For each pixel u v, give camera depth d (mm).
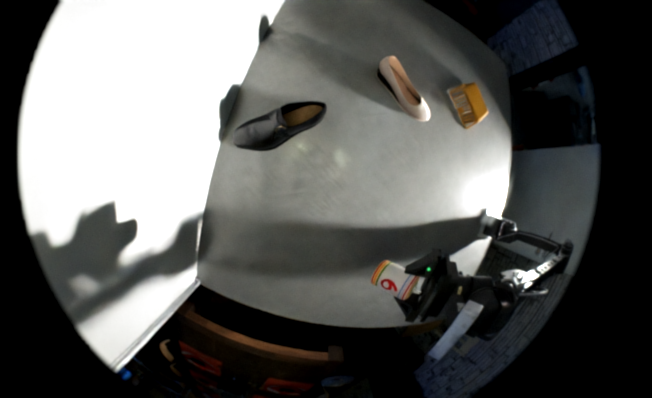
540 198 498
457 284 154
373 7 597
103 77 120
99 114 134
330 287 560
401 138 578
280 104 583
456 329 85
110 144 169
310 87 584
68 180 82
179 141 364
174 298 385
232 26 388
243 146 550
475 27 1348
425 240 564
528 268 404
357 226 568
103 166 158
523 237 292
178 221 418
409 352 817
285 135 500
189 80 329
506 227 402
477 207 566
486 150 574
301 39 591
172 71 267
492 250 908
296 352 526
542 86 770
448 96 583
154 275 297
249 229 569
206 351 491
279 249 567
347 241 567
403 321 548
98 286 95
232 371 482
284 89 585
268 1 488
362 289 559
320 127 580
